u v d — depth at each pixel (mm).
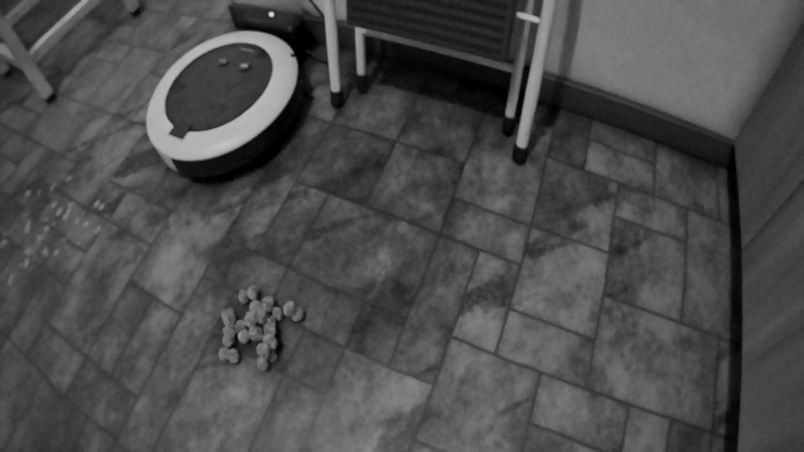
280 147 831
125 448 558
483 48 653
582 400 578
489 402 586
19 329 654
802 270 422
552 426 564
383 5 676
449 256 701
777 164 531
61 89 999
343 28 927
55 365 621
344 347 634
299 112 876
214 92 793
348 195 767
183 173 761
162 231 748
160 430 574
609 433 552
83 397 595
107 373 616
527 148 761
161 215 766
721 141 728
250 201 771
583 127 827
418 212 744
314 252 714
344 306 666
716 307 629
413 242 716
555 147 803
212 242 732
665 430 546
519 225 723
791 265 448
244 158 759
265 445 565
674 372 585
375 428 575
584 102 816
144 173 821
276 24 883
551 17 600
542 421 568
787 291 444
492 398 588
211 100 782
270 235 734
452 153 804
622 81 761
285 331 649
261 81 805
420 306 661
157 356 631
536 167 781
